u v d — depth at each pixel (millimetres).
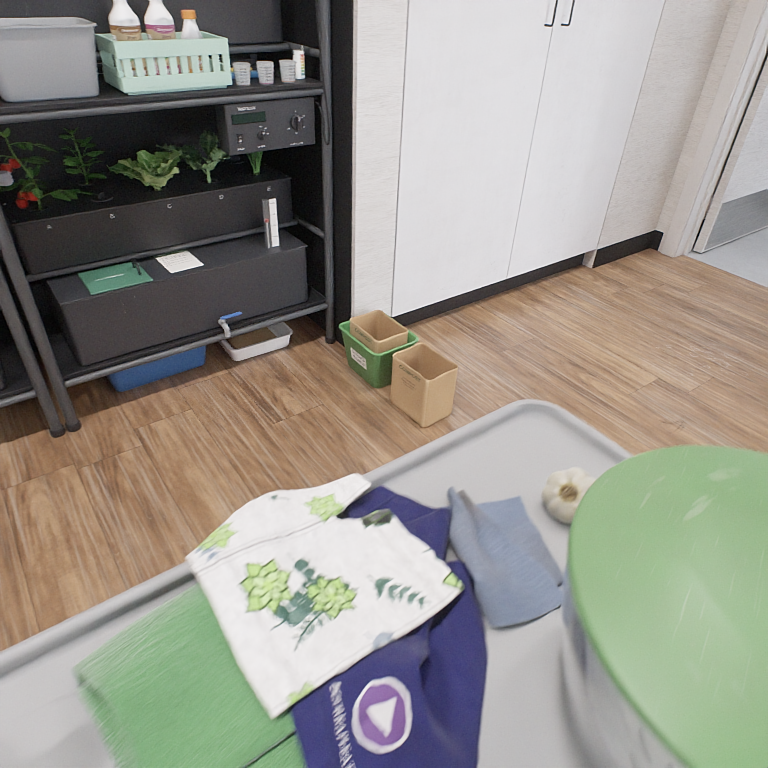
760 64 2537
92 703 355
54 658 392
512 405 610
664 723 248
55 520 1482
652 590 295
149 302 1727
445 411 1854
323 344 2200
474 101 1892
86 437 1736
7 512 1497
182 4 1530
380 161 1793
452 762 338
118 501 1541
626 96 2339
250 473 1642
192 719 341
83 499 1542
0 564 1372
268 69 1709
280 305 2018
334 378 2026
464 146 1964
